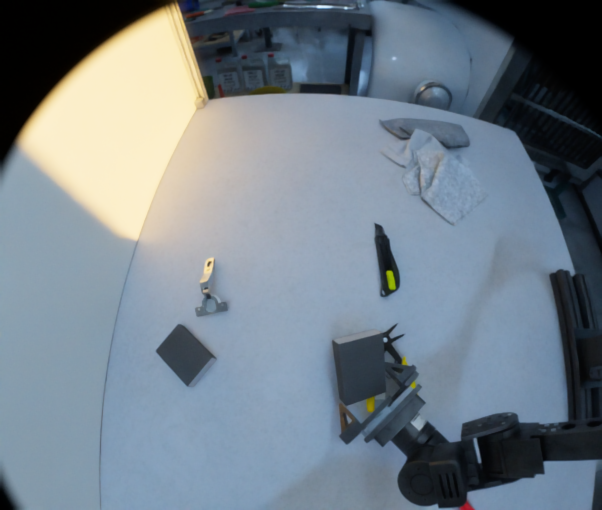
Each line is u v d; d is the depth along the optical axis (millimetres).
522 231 518
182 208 520
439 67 916
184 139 588
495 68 741
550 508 353
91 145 310
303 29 2390
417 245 497
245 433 405
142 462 385
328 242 495
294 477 387
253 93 1486
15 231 213
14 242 215
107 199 384
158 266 483
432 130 560
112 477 373
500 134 624
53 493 258
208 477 383
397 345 444
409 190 530
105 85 287
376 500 376
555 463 379
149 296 466
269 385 426
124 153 398
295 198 524
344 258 486
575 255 1448
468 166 568
